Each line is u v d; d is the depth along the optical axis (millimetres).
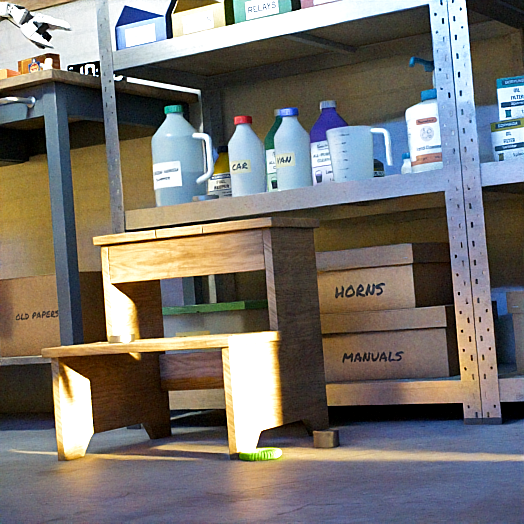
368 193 2599
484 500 1590
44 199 3689
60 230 2905
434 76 2680
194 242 2469
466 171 2477
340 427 2616
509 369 2690
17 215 3748
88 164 3597
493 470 1842
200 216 2829
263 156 3277
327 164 2988
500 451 2046
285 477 1936
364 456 2115
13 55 3751
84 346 2347
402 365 2653
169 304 3446
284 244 2435
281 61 3205
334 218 3147
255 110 3289
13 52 3751
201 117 3382
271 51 3067
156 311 2709
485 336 2459
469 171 2473
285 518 1570
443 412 2766
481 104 2948
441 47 2504
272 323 2386
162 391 2702
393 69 3071
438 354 2609
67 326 2896
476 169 2466
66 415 2402
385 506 1602
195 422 2987
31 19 3138
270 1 2752
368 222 3112
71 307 2893
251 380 2272
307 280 2510
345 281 2749
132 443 2616
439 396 2516
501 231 2924
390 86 3076
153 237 2501
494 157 2504
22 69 3378
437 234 3012
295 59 3188
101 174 3572
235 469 2076
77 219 3622
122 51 2946
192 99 3346
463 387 2485
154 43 2895
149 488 1930
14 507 1841
